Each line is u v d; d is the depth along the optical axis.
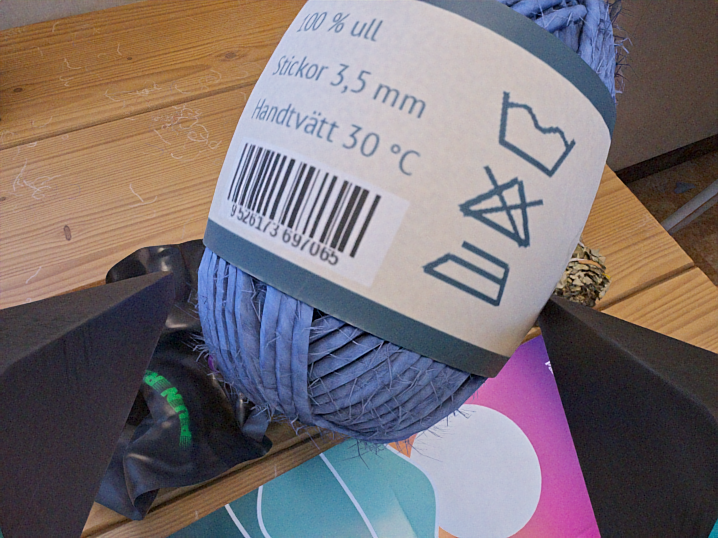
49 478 0.070
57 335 0.070
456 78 0.082
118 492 0.279
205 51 0.489
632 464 0.075
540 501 0.305
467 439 0.321
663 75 1.100
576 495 0.308
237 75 0.475
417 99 0.082
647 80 1.089
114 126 0.436
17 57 0.472
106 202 0.397
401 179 0.082
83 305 0.085
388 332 0.086
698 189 1.454
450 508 0.301
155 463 0.270
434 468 0.311
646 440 0.072
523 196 0.087
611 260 0.393
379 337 0.087
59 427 0.071
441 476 0.309
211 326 0.099
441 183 0.082
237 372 0.096
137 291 0.095
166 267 0.278
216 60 0.483
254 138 0.093
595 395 0.088
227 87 0.467
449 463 0.313
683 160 1.486
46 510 0.069
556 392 0.339
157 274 0.110
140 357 0.098
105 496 0.278
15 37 0.485
